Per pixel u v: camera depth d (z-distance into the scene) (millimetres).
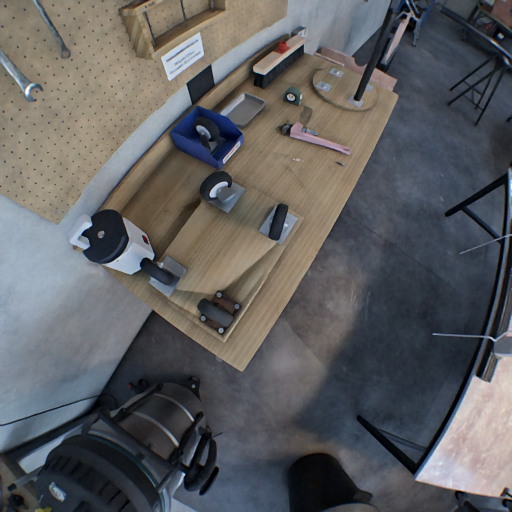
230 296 666
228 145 815
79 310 837
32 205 432
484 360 725
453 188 1799
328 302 1572
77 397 1102
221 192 650
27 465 741
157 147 740
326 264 1633
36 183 414
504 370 719
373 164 1835
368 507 705
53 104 344
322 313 1555
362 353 1486
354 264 1632
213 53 649
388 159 1852
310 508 785
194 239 705
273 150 813
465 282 1590
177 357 1488
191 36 525
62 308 734
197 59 614
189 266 686
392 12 433
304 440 1347
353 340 1509
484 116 2111
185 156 810
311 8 917
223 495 1233
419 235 1685
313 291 1590
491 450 617
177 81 617
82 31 281
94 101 431
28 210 448
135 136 653
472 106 2142
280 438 1354
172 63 548
